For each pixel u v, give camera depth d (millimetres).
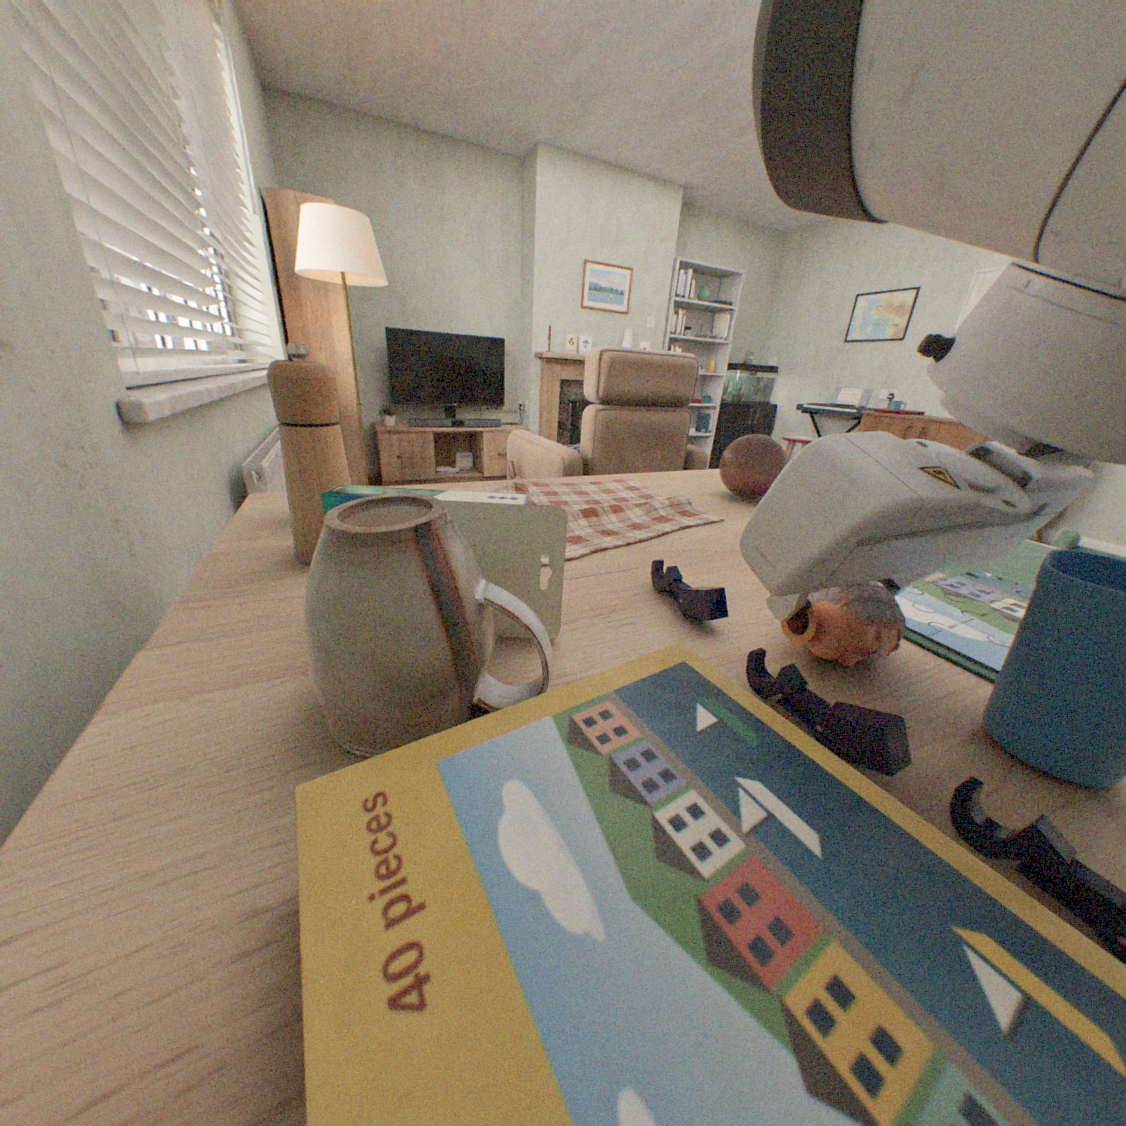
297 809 127
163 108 923
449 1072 81
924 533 220
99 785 176
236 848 157
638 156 3089
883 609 264
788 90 125
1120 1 78
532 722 163
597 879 114
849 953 102
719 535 510
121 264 691
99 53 685
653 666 199
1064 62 86
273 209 1958
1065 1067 87
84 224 622
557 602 278
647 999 93
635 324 3771
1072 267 112
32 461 380
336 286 2156
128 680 231
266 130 2486
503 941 100
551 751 151
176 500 666
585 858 119
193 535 715
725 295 4239
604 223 3354
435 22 1989
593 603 338
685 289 3896
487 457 3521
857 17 107
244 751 195
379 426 3167
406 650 173
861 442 201
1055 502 238
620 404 1838
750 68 2154
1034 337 158
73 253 479
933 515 181
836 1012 92
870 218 146
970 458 232
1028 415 164
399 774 139
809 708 225
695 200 3786
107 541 476
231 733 203
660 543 474
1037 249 115
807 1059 86
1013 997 96
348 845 118
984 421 184
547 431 3672
